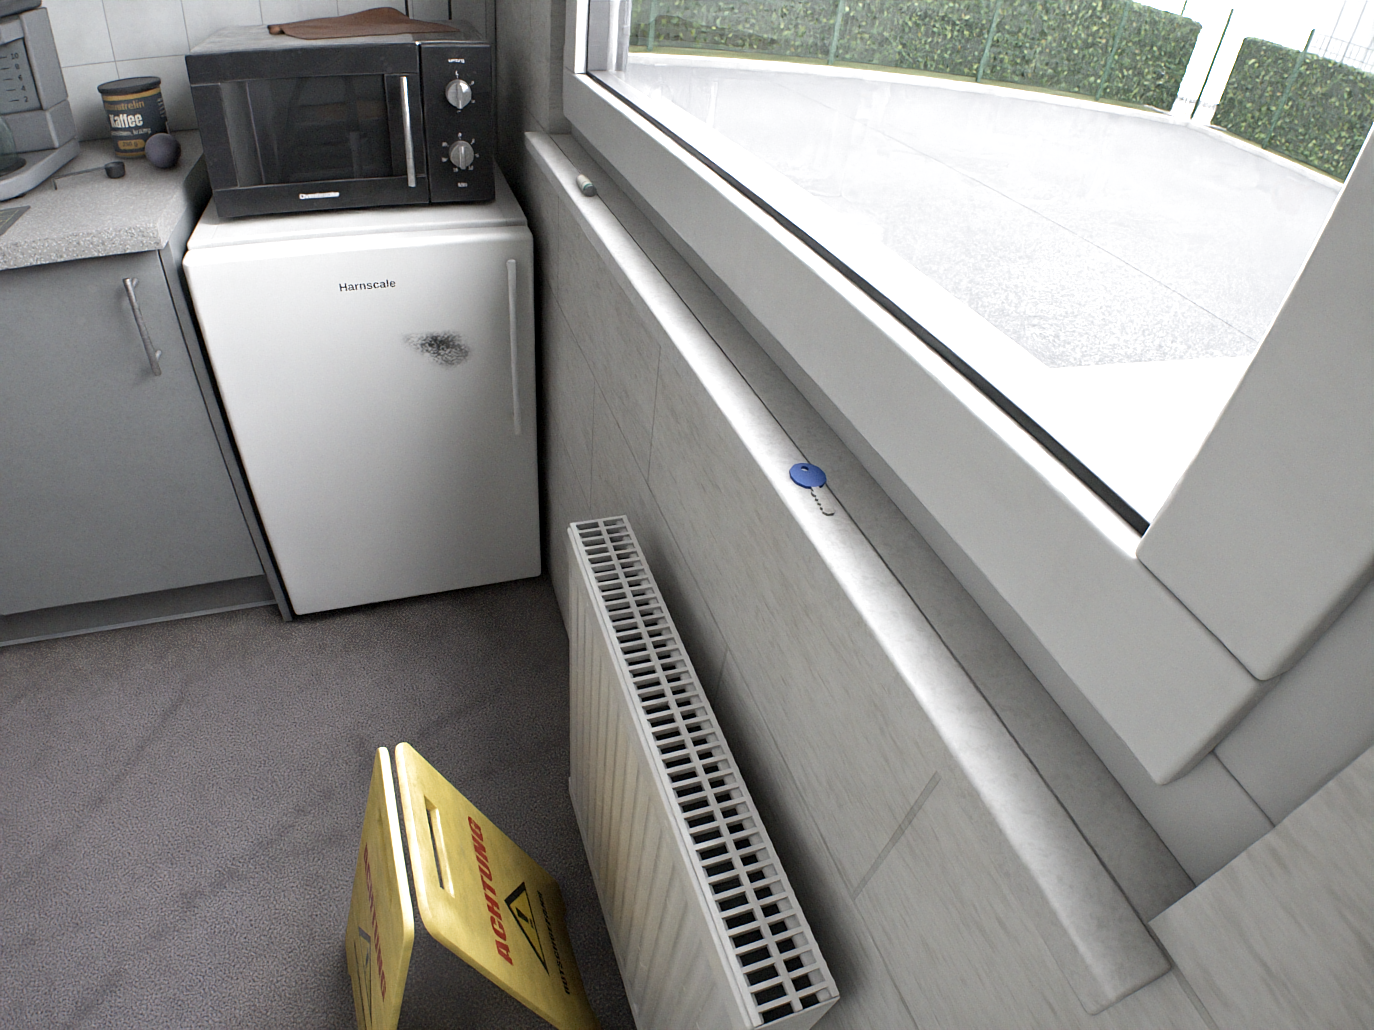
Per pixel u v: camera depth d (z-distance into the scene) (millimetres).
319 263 1100
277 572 1513
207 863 1170
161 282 1057
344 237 1119
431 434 1372
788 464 486
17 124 1083
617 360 909
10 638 1433
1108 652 294
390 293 1171
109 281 1025
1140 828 304
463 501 1499
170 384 1165
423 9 1381
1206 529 244
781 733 601
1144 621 275
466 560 1606
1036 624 333
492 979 705
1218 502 238
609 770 825
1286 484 214
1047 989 330
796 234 515
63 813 1189
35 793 1206
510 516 1566
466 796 1330
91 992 980
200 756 1319
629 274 700
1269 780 249
